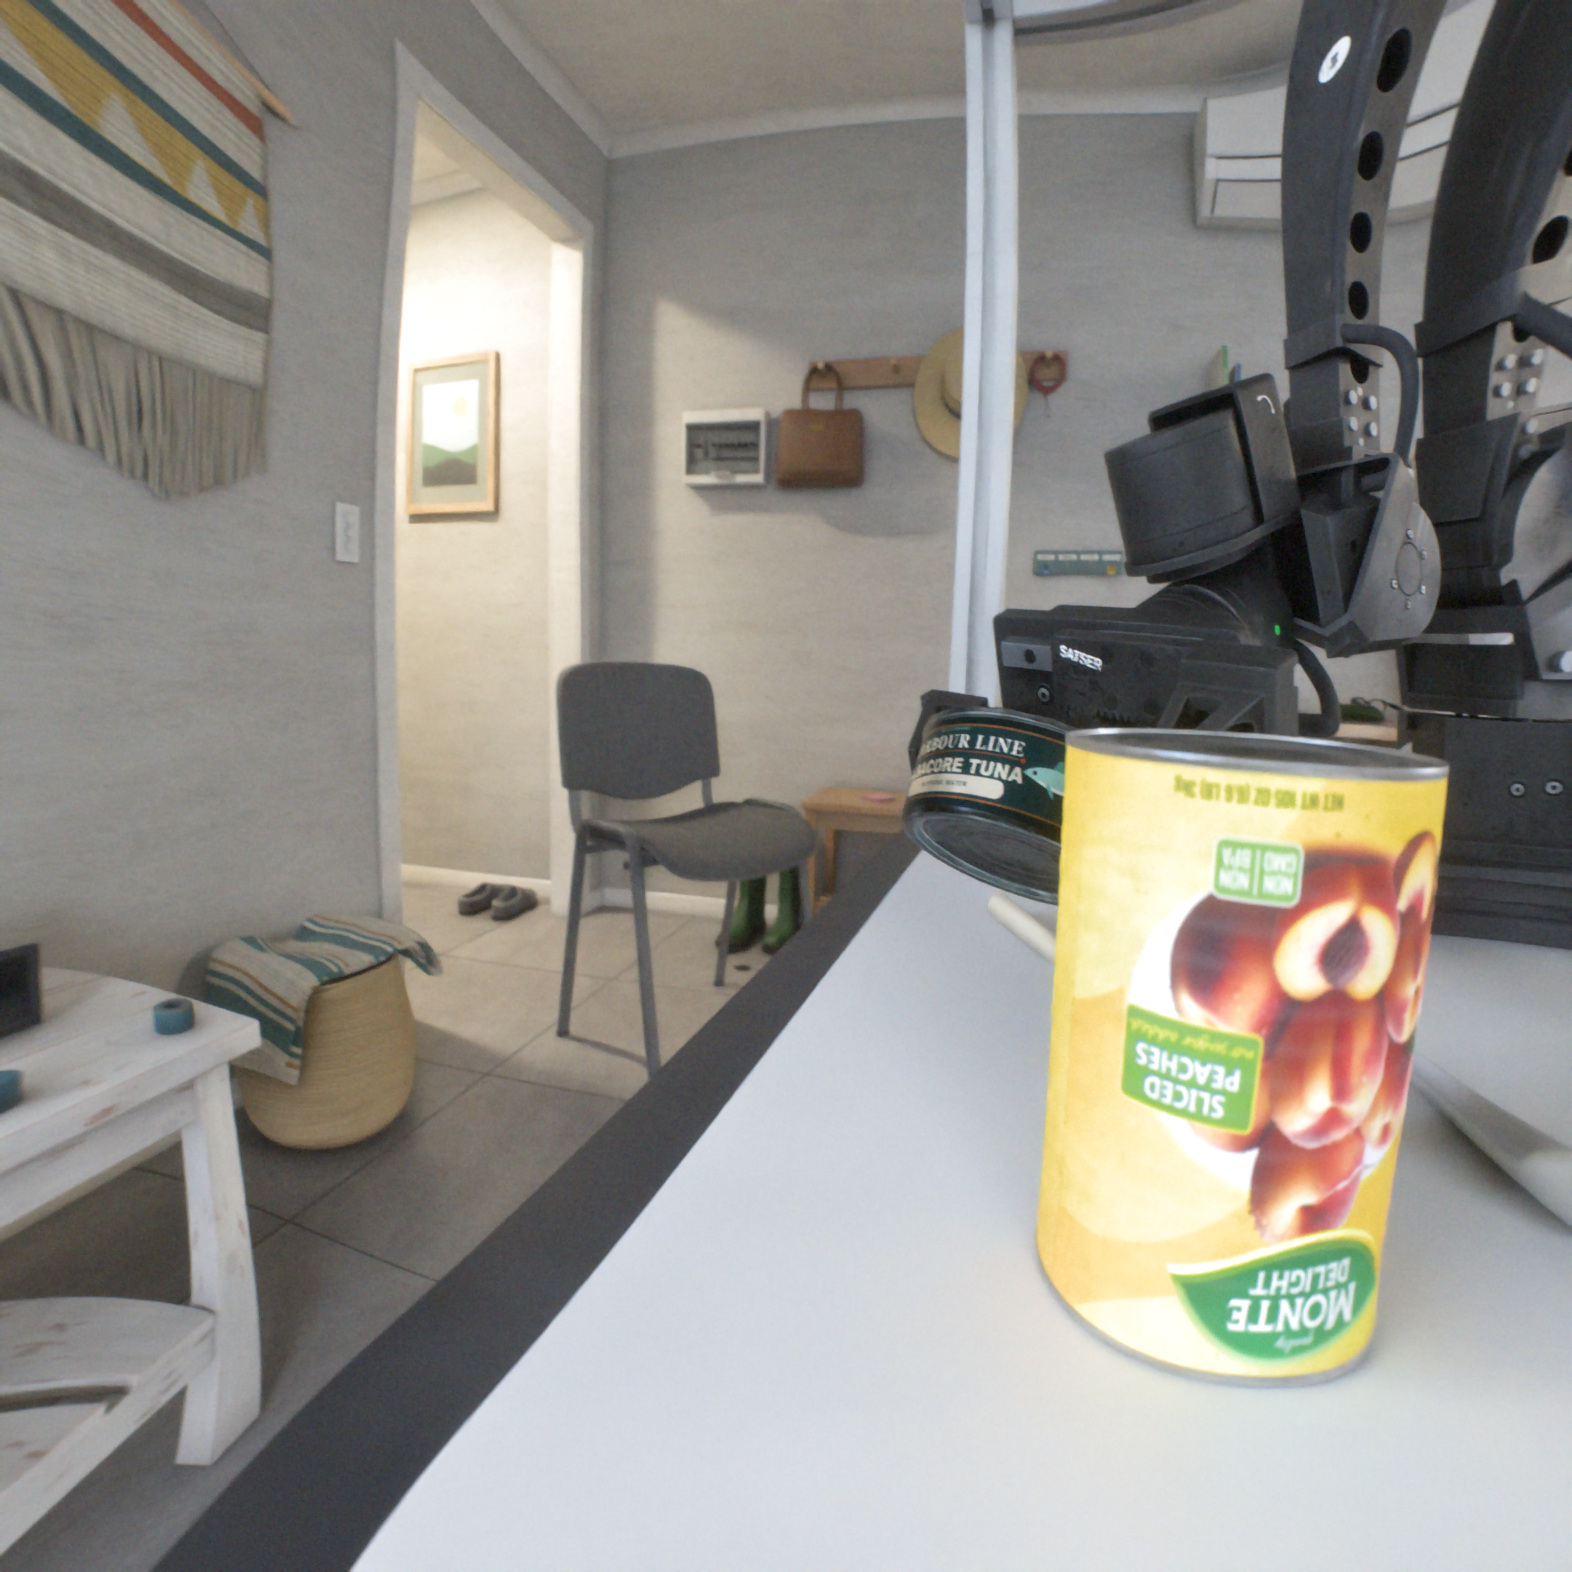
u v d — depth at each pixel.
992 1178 0.213
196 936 1.519
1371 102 0.347
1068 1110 0.168
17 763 1.208
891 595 2.791
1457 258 0.401
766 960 2.632
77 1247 1.221
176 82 1.398
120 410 1.298
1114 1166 0.155
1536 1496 0.135
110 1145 0.772
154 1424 0.955
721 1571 0.110
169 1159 1.407
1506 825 0.410
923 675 2.788
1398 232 2.288
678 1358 0.152
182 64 1.413
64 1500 0.917
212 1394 0.895
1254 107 2.176
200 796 1.523
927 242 2.656
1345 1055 0.134
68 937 1.278
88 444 1.261
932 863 0.555
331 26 1.688
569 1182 0.211
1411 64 0.351
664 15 2.204
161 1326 0.868
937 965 0.365
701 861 1.784
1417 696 0.454
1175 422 0.378
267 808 1.698
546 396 3.048
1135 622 0.299
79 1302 0.916
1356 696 2.451
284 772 1.740
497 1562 0.109
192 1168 0.872
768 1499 0.122
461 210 3.075
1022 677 0.349
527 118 2.387
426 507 3.193
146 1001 0.920
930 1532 0.117
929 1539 0.115
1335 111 0.350
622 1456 0.129
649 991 1.787
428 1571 0.109
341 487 1.847
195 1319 0.872
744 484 2.856
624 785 2.148
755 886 2.831
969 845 0.303
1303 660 0.346
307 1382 0.983
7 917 1.212
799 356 2.798
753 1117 0.239
